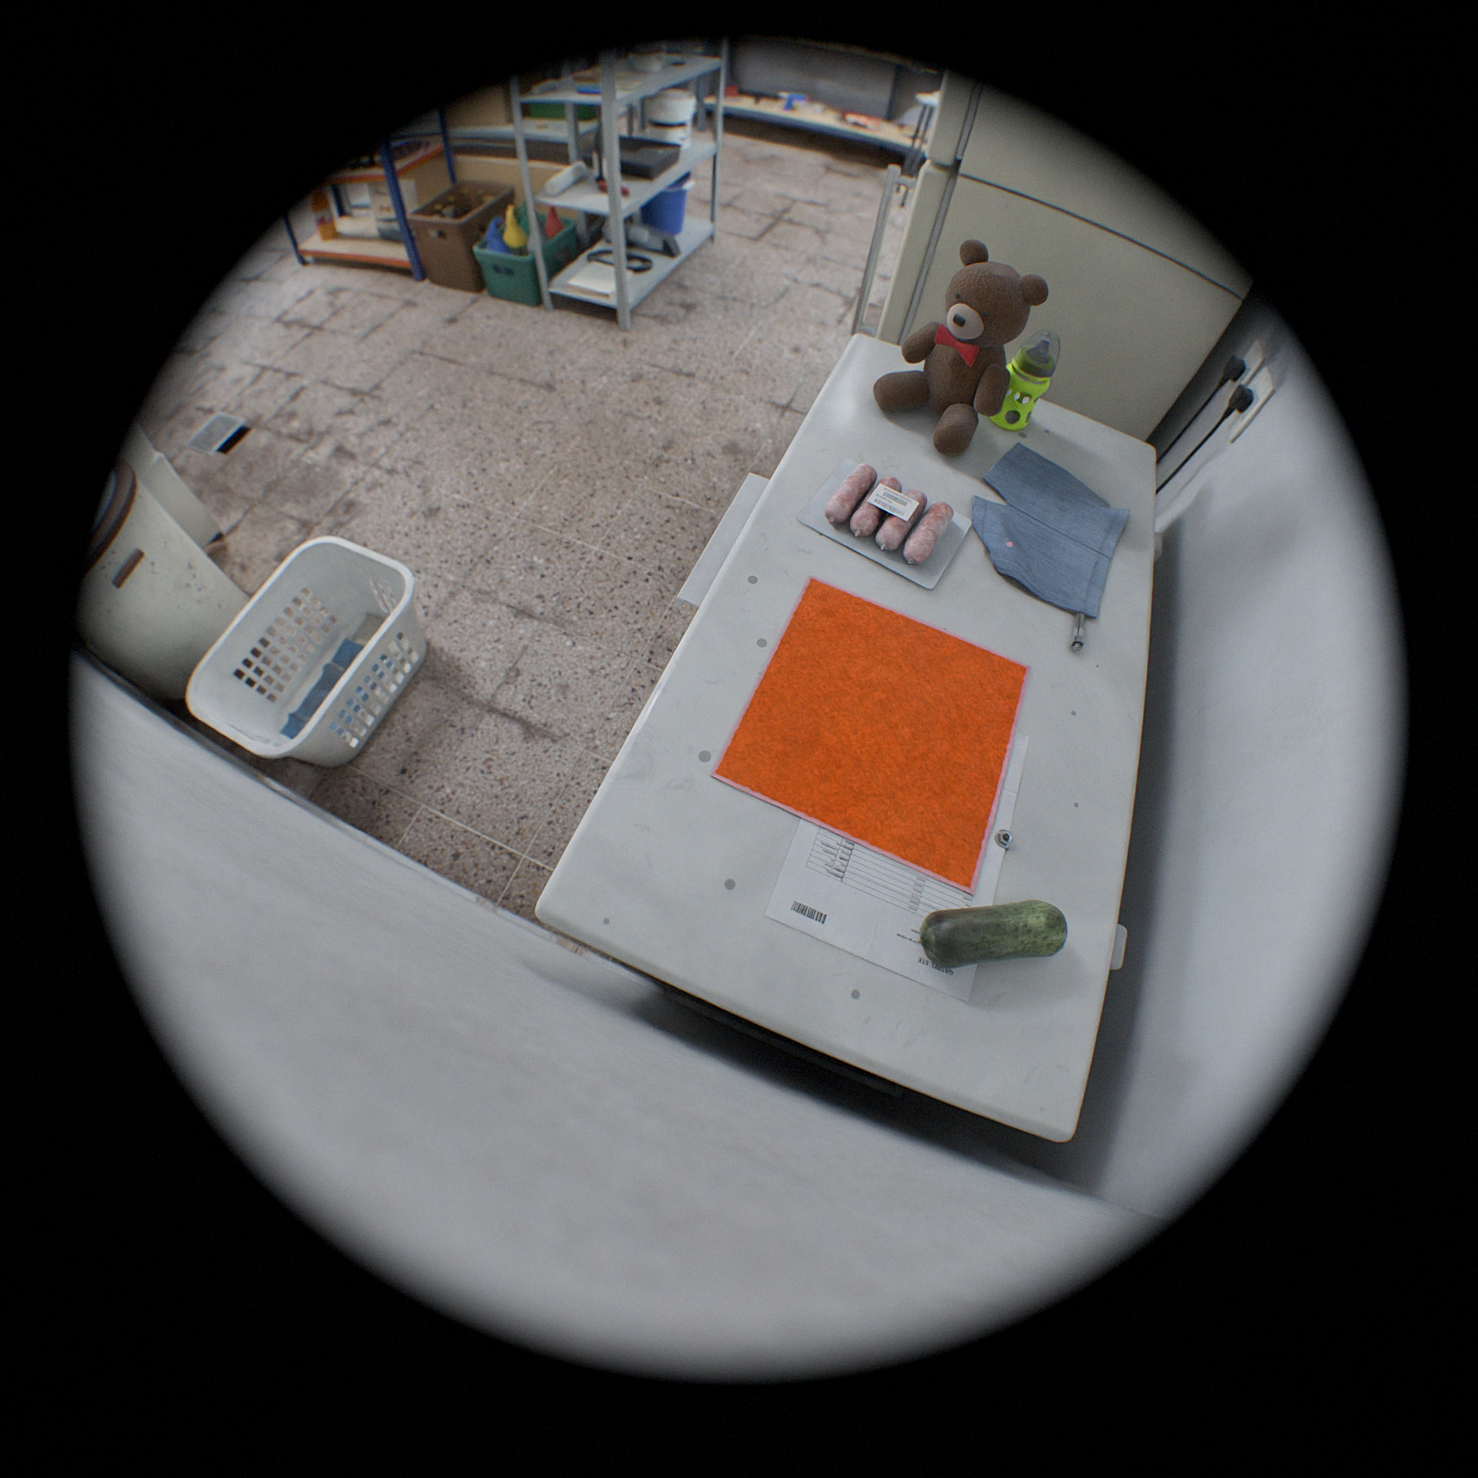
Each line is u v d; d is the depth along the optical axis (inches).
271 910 9.61
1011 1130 29.00
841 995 20.73
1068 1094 19.58
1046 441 34.53
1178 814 27.19
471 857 54.24
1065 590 29.30
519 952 26.12
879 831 23.30
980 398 30.36
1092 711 26.50
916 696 26.04
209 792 20.24
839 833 23.16
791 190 117.89
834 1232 6.99
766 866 22.52
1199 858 24.45
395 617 52.55
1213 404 36.96
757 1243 5.70
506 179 88.47
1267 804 21.51
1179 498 38.45
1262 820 21.48
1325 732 19.54
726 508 74.71
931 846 23.18
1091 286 35.65
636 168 77.91
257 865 12.74
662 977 20.80
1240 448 31.95
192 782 19.83
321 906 12.54
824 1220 7.36
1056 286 36.72
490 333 88.04
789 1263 5.44
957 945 19.85
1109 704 26.74
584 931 21.11
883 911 22.07
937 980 21.11
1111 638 28.40
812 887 22.27
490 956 19.76
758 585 28.17
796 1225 6.75
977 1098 19.45
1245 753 23.96
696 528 72.96
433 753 58.27
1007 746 25.30
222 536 66.94
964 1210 11.08
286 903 10.82
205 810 15.67
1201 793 26.04
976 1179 16.11
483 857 54.33
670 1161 7.36
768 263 102.06
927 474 32.28
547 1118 6.89
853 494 29.46
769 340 91.01
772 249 104.61
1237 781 23.85
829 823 23.30
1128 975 25.91
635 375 84.99
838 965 21.17
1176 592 34.94
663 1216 5.47
